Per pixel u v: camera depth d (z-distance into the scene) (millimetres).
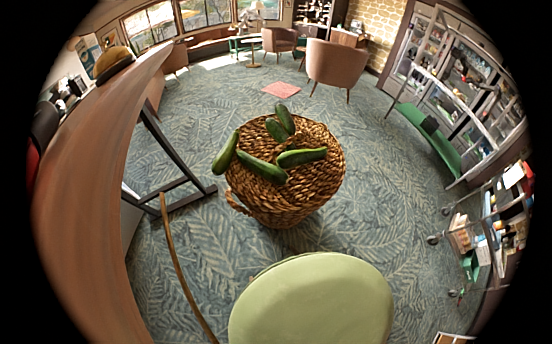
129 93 68
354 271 203
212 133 1256
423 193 1026
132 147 1172
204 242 791
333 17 2087
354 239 837
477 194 1046
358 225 885
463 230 476
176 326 458
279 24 3163
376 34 1873
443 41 523
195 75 2127
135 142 1212
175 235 788
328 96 1698
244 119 1361
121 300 52
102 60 58
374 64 2487
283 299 177
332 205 956
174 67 1753
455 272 563
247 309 171
